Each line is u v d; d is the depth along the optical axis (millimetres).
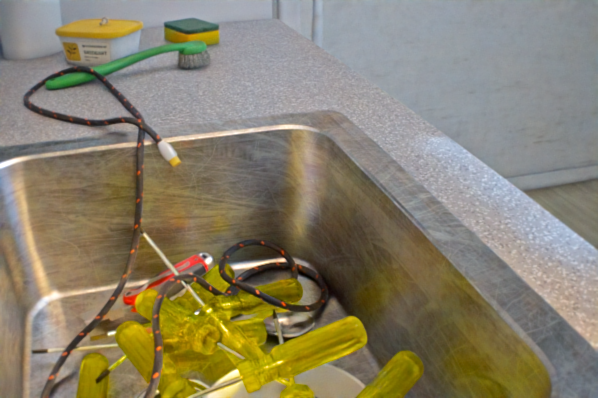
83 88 846
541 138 2469
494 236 498
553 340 378
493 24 2157
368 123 722
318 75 890
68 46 938
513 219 523
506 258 469
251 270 742
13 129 712
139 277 729
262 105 775
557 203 2456
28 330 643
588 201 2472
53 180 653
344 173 655
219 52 1006
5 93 837
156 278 665
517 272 452
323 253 732
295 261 769
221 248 746
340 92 822
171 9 1192
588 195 2520
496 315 413
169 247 725
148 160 676
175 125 704
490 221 520
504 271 447
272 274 747
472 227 511
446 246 481
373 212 594
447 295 474
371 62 2089
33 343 626
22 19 968
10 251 639
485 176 598
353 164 631
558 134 2489
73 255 693
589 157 2608
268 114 746
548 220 521
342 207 667
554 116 2438
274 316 583
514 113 2368
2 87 863
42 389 567
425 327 510
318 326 661
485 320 426
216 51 1012
